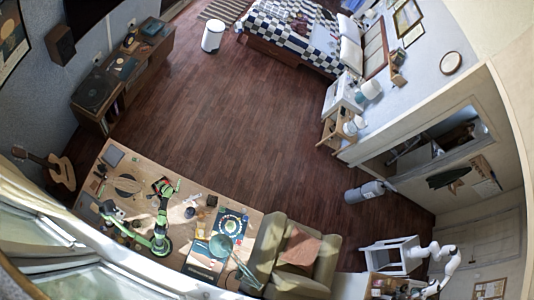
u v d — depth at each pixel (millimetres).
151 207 1612
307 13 3581
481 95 1572
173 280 1294
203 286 1350
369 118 2941
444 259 3194
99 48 1875
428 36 2221
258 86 3336
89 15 1346
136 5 2067
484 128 3354
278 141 3133
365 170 3554
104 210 1090
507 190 2389
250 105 3169
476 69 1397
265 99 3298
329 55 3323
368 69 3407
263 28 3145
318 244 2277
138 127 2499
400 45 2807
